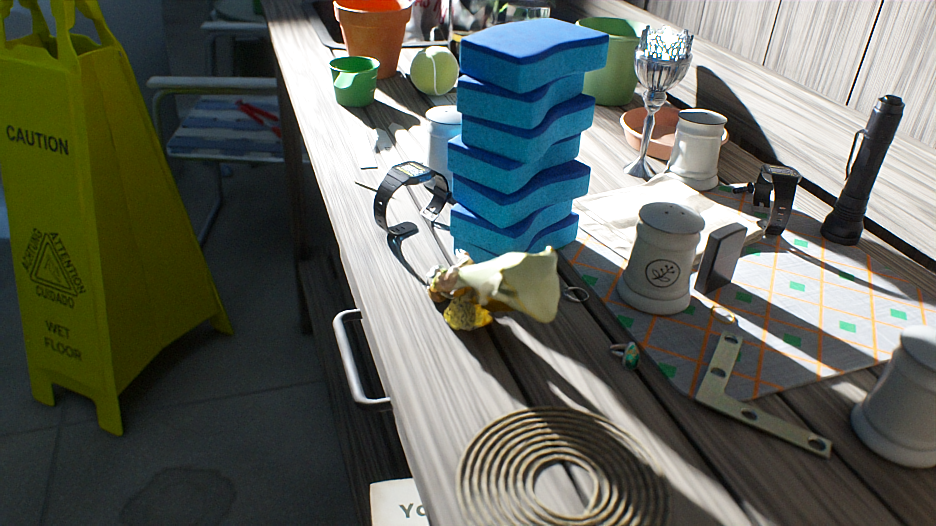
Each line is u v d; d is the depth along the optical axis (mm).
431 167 686
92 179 1256
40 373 1517
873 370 495
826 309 551
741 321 532
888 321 542
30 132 1261
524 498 383
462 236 562
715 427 439
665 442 426
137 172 1388
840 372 486
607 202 679
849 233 634
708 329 521
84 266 1329
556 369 478
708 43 908
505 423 430
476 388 458
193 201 2395
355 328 1477
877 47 728
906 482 406
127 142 1344
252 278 2022
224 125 1925
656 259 509
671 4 1064
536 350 494
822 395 469
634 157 795
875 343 516
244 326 1833
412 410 438
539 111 491
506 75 478
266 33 2083
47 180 1287
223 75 3538
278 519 1338
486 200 531
